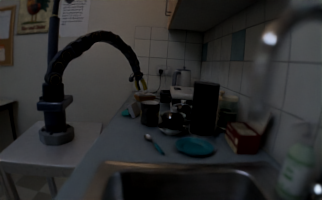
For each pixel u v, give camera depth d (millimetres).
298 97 402
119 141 556
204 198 424
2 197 1022
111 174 376
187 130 699
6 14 1300
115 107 1546
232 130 565
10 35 1349
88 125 913
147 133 642
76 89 1500
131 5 1379
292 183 278
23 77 1451
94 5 1362
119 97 1530
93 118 1559
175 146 552
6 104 1317
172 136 631
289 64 442
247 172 405
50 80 619
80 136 767
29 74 1449
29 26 1344
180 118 618
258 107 171
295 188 272
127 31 1423
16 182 1254
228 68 910
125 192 406
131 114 799
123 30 1419
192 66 1493
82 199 281
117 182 390
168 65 1484
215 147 556
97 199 290
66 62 667
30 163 493
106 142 539
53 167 515
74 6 1351
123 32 1423
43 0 1300
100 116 1557
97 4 1362
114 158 451
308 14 152
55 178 1465
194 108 638
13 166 478
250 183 381
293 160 284
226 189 423
